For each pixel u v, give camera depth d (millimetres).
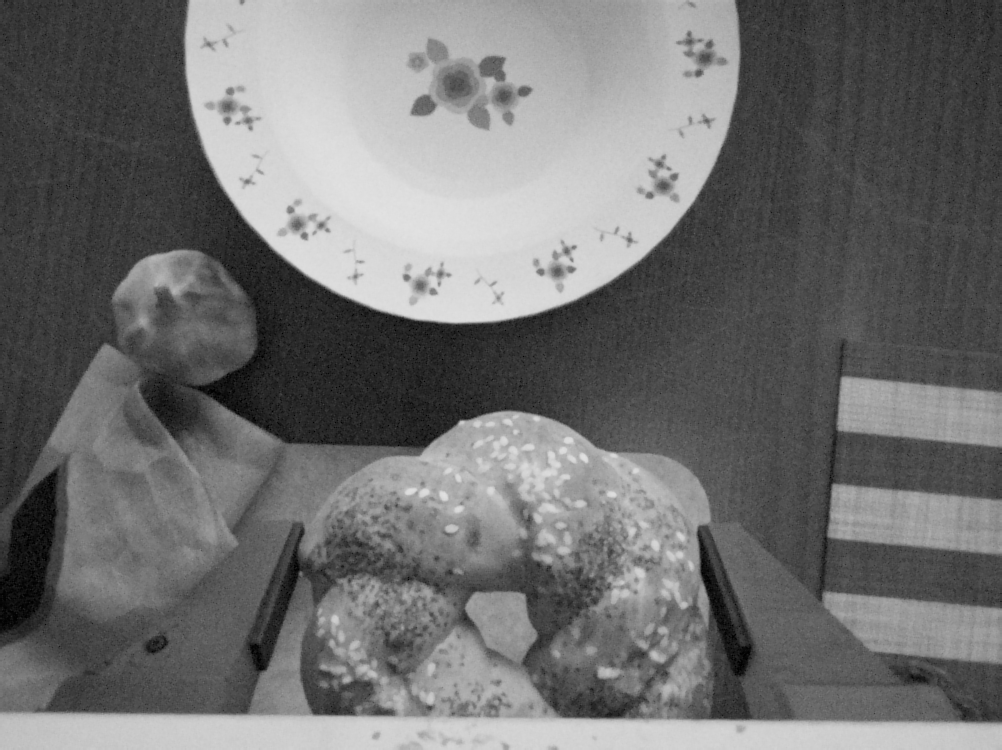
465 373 311
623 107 290
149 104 312
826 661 118
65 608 281
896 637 307
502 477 139
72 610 280
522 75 307
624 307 312
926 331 314
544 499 136
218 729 88
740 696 309
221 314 276
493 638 305
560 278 274
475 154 306
